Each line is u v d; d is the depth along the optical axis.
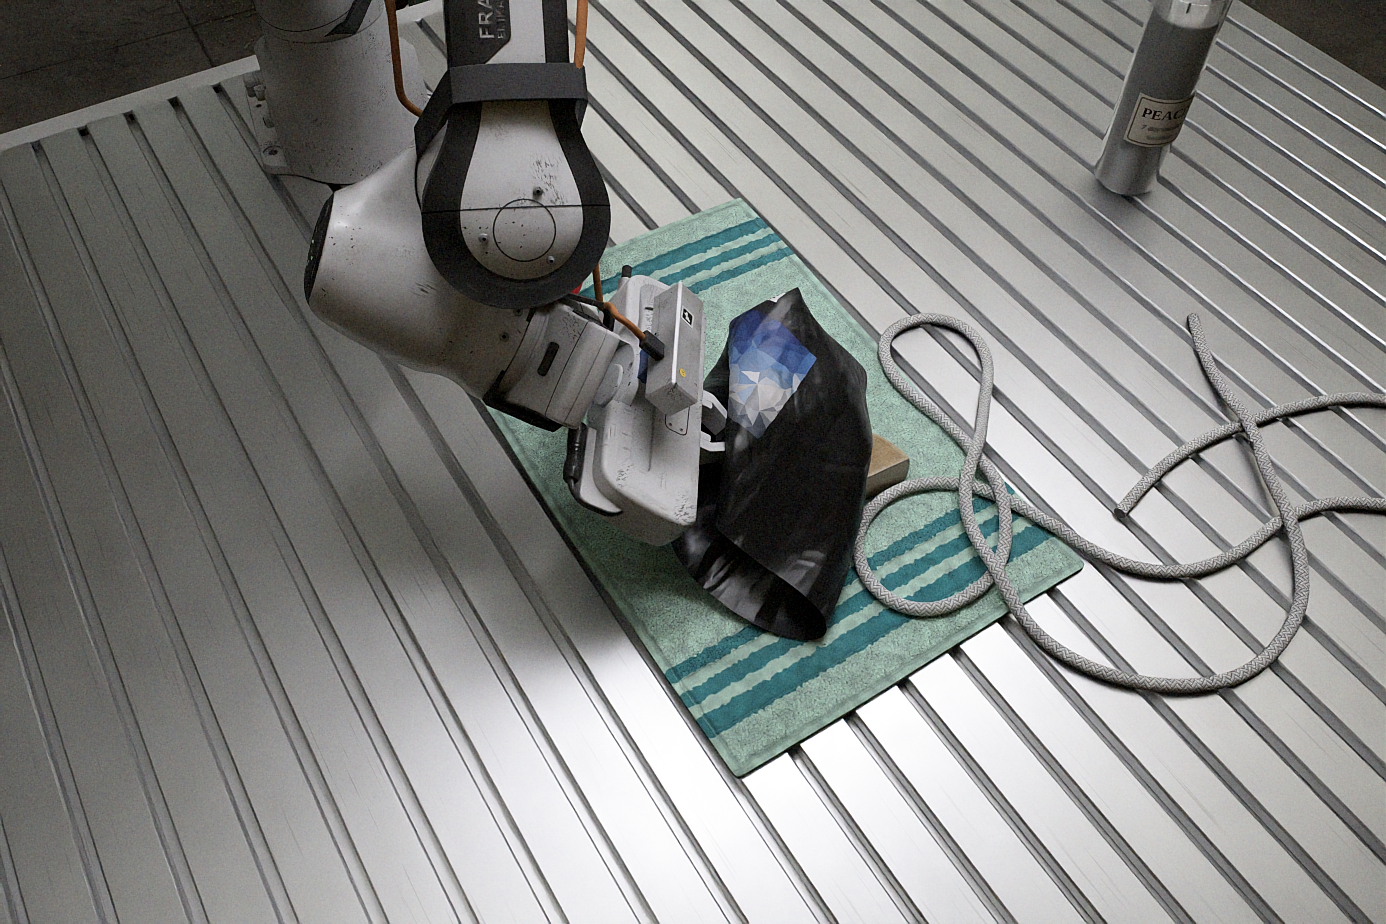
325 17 0.976
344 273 0.664
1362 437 0.919
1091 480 0.891
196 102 1.170
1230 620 0.821
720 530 0.788
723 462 0.799
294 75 1.022
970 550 0.844
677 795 0.734
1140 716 0.770
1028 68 1.222
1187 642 0.805
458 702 0.771
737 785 0.751
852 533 0.810
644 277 0.822
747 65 1.219
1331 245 1.057
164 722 0.760
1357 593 0.830
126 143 1.129
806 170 1.114
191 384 0.940
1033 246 1.052
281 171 1.099
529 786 0.736
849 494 0.809
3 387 0.936
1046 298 1.011
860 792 0.736
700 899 0.695
